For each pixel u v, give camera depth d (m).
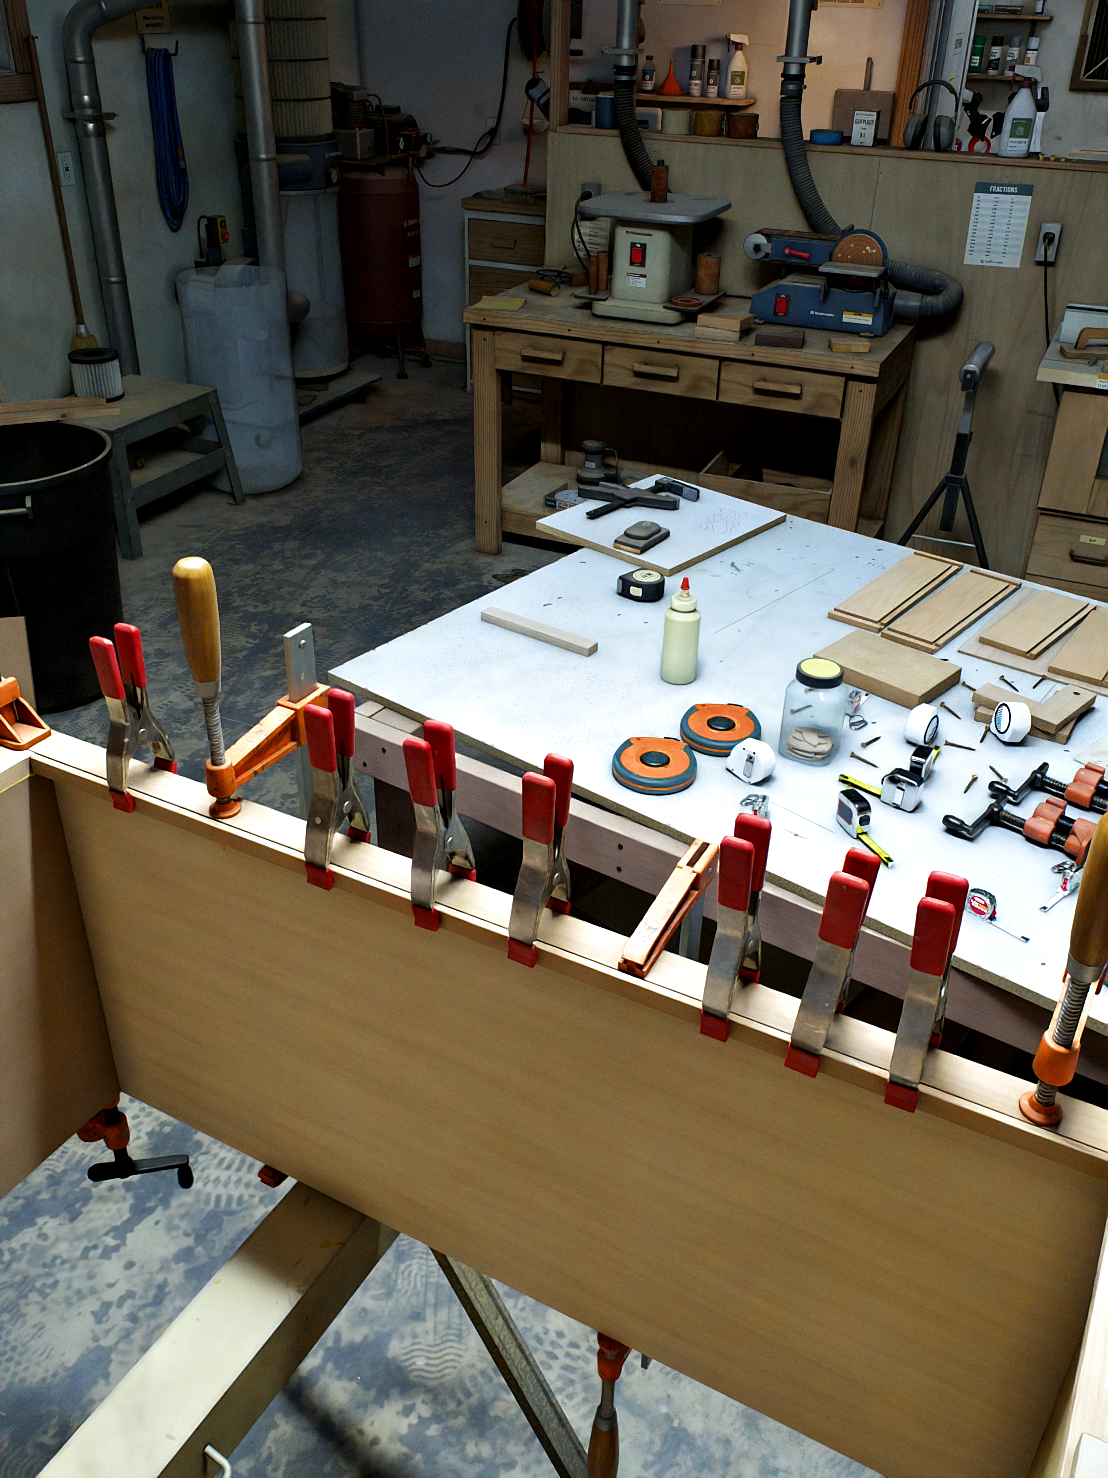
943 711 2.170
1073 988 0.784
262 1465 1.787
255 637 3.974
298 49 5.142
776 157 4.107
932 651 2.347
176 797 1.139
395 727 2.128
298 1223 1.303
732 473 4.527
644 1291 1.142
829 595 2.567
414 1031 1.132
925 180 3.957
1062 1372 0.939
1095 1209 0.857
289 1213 1.313
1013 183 3.861
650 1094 1.020
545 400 4.808
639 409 4.711
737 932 0.883
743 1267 1.061
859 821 1.825
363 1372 1.908
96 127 4.715
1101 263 3.862
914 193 3.987
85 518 3.346
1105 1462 0.625
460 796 2.046
